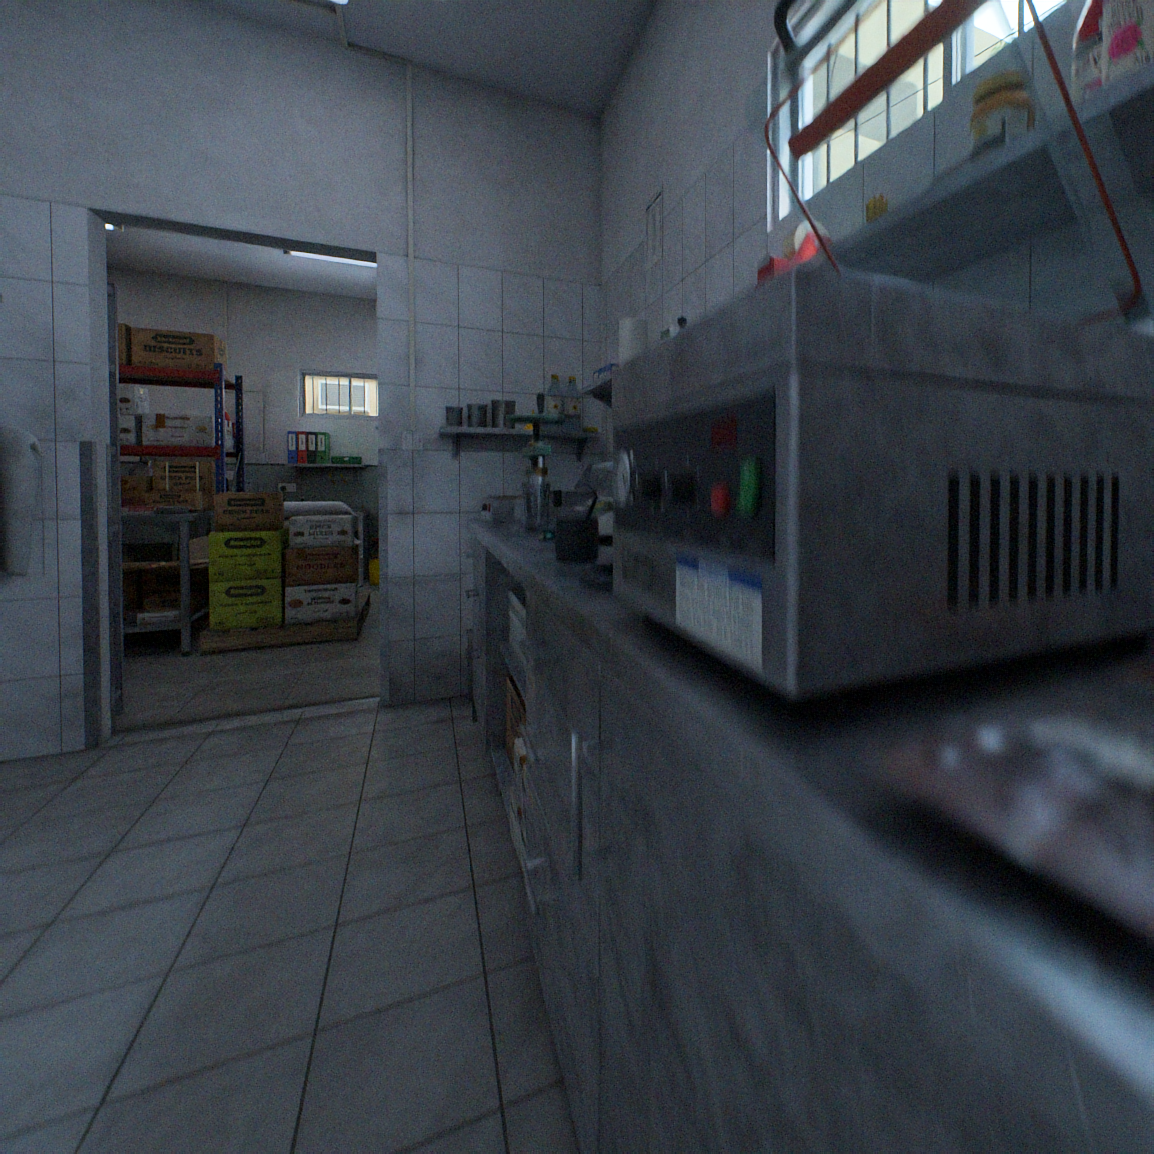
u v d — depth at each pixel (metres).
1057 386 0.478
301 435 5.834
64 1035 1.118
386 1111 0.983
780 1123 0.346
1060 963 0.187
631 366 0.646
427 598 2.821
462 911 1.441
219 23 2.444
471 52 2.683
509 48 2.657
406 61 2.723
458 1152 0.923
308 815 1.854
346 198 2.648
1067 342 0.483
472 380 2.890
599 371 2.489
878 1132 0.271
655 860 0.533
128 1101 0.999
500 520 2.064
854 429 0.387
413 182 2.764
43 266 2.229
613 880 0.651
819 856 0.276
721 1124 0.415
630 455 0.633
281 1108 0.988
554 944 0.947
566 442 3.096
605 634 0.600
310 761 2.211
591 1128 0.740
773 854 0.353
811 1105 0.318
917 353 0.411
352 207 2.659
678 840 0.484
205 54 2.426
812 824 0.281
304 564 3.793
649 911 0.547
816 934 0.314
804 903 0.324
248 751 2.291
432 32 2.565
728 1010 0.405
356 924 1.398
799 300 0.366
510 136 2.948
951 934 0.207
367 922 1.405
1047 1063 0.175
